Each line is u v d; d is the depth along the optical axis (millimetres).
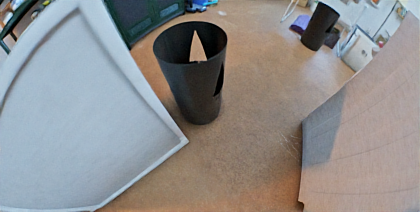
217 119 812
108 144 315
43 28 54
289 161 701
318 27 893
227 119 812
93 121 230
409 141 101
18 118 70
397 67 148
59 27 79
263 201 615
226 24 1248
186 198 627
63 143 186
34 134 112
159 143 547
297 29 1246
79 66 141
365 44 747
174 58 574
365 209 188
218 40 491
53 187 201
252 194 634
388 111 199
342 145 410
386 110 208
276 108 843
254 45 1102
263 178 668
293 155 715
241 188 650
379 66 231
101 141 286
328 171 453
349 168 336
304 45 1151
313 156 603
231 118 814
